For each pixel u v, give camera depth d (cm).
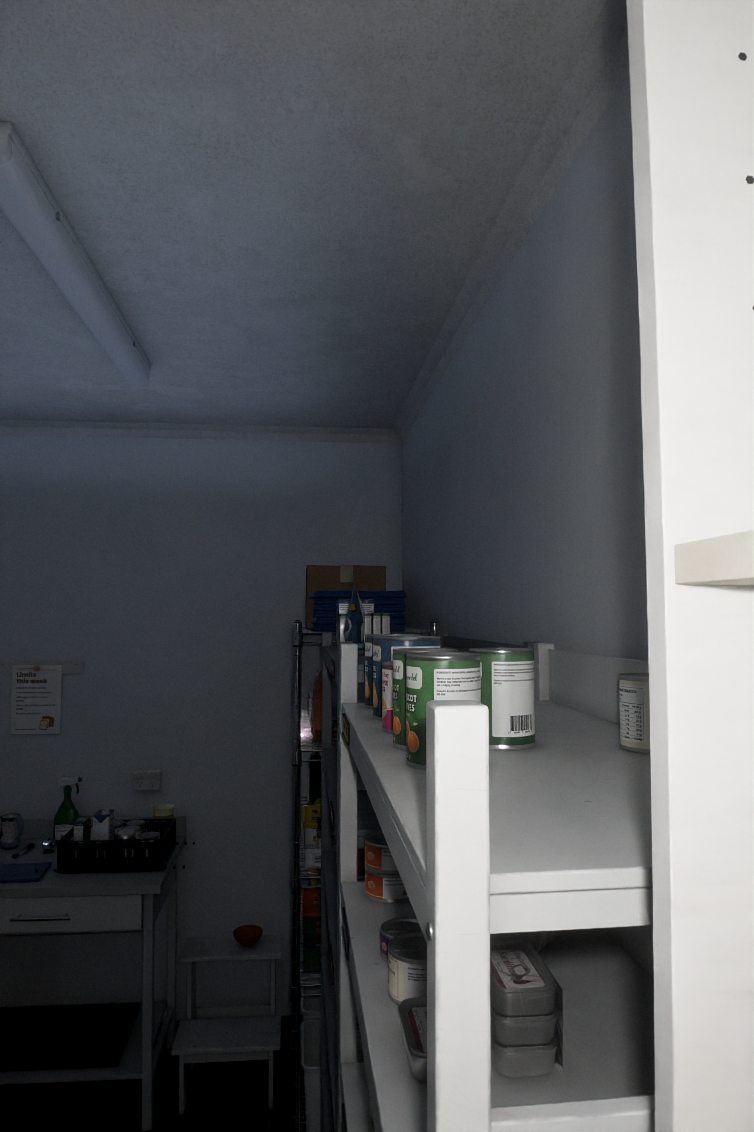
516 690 81.0
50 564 319.0
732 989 31.6
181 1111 265.3
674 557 32.5
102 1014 288.2
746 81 34.7
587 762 73.6
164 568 323.9
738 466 33.3
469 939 38.3
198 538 326.3
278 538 329.9
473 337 199.7
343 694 124.8
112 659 318.9
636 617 102.2
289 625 327.7
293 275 182.4
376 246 167.9
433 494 257.6
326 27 104.2
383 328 216.3
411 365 248.5
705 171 34.2
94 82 114.9
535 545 146.3
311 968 225.1
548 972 73.1
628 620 104.7
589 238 119.4
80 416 311.3
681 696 32.3
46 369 251.4
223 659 323.7
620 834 49.1
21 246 166.9
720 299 33.8
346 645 125.4
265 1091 279.0
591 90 114.1
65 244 155.6
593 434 117.7
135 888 254.5
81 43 106.8
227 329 216.9
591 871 42.3
